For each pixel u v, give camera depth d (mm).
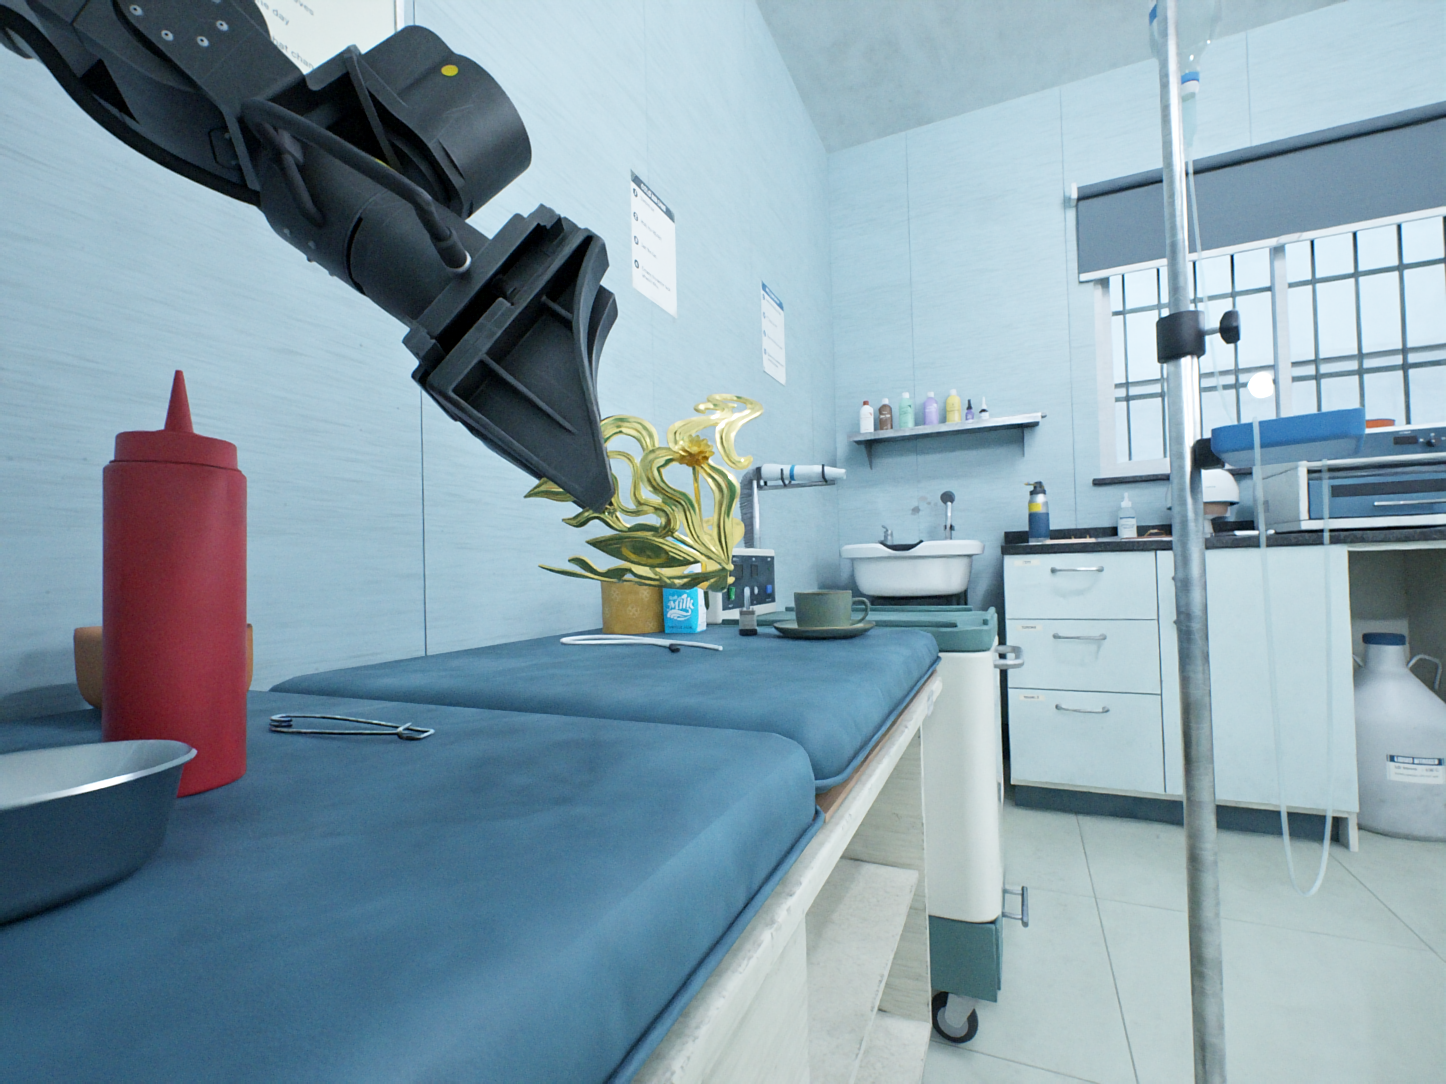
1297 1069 982
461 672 655
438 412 888
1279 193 2210
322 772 326
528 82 1079
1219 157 2245
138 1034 139
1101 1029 1076
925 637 905
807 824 359
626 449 1315
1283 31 2228
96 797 194
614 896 206
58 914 191
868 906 854
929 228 2704
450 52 308
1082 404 2470
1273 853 1693
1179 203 659
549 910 191
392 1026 143
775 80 2257
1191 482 650
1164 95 667
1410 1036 1042
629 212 1355
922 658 805
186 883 209
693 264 1623
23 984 158
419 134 290
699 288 1650
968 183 2642
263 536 677
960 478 2648
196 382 626
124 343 576
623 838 237
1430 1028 1058
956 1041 1048
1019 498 2558
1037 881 1580
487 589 959
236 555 316
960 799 1021
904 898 872
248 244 673
